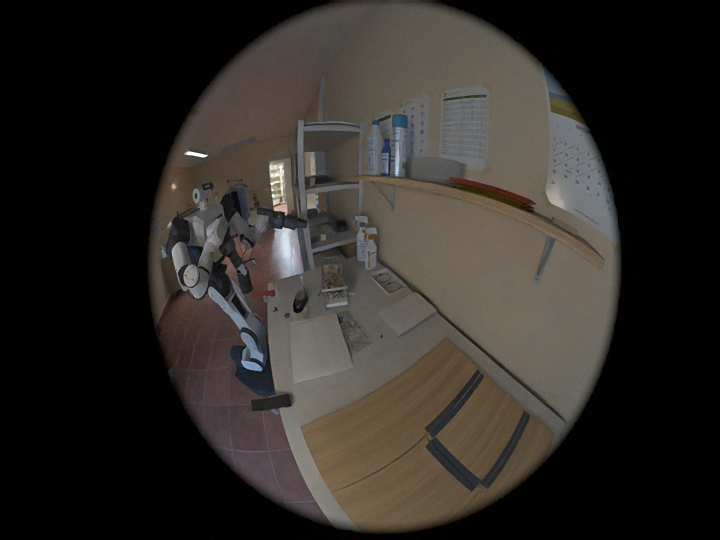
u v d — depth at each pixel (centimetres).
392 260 100.6
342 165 134.3
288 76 104.2
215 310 150.5
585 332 17.8
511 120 27.3
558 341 27.1
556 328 28.2
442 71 36.6
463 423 31.1
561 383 22.9
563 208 22.8
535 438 17.0
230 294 185.5
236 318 69.5
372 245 95.6
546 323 31.7
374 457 25.2
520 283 39.6
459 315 64.8
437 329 64.0
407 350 56.0
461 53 26.2
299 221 82.7
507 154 33.2
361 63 70.8
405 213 80.6
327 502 12.2
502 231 42.3
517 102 22.5
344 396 40.6
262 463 40.5
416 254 80.9
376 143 67.3
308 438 26.8
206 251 36.6
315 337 57.1
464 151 45.2
